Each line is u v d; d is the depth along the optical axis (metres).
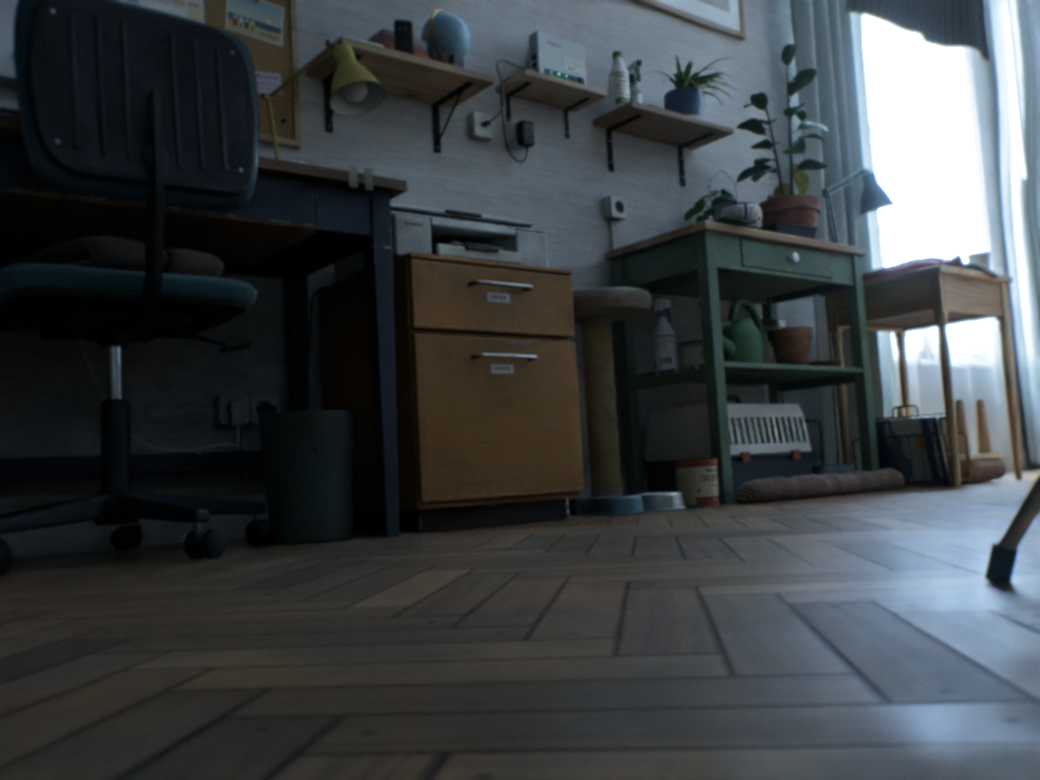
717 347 2.675
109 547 2.036
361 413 2.193
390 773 0.368
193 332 1.963
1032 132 4.644
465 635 0.679
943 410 4.035
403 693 0.505
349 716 0.462
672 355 2.932
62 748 0.431
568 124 2.995
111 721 0.478
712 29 3.480
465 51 2.600
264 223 1.824
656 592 0.855
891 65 4.161
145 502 1.649
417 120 2.652
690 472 2.527
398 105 2.619
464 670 0.557
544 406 2.205
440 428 2.026
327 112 2.476
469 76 2.514
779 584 0.864
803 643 0.582
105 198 1.643
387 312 1.959
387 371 1.947
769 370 2.875
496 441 2.112
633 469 2.916
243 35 2.348
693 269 2.743
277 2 2.413
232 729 0.449
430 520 2.043
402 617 0.786
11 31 2.029
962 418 3.179
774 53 3.704
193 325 1.880
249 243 1.967
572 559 1.220
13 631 0.830
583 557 1.240
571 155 2.994
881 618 0.656
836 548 1.175
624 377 2.952
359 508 2.196
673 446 2.872
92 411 2.058
